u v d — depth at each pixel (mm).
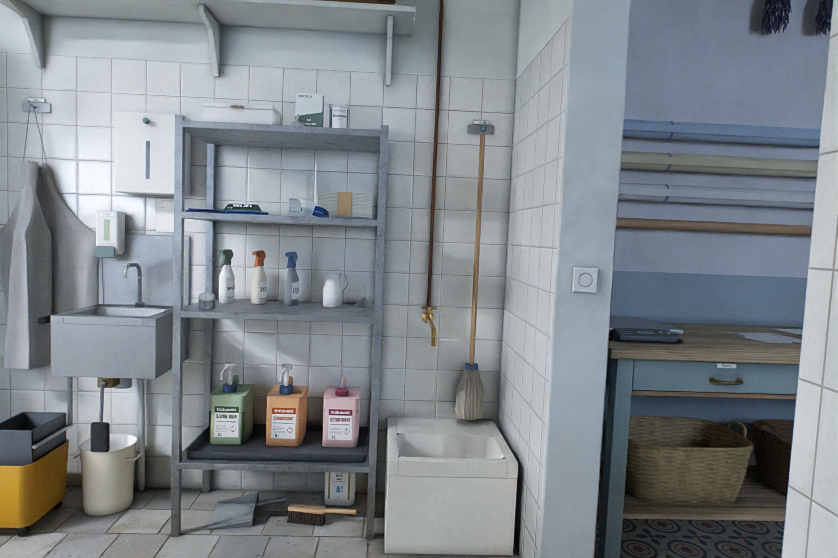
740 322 2690
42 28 2440
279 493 2620
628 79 2579
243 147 2526
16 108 2470
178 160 2110
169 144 2390
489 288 2624
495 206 2596
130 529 2258
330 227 2570
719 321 2685
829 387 708
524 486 2147
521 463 2205
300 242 2569
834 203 711
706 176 2630
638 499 2220
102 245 2448
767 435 2374
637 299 2659
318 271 2582
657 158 2479
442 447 2442
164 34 2474
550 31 2023
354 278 2592
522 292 2290
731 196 2504
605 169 1842
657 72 2583
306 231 2566
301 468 2219
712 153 2623
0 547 2104
